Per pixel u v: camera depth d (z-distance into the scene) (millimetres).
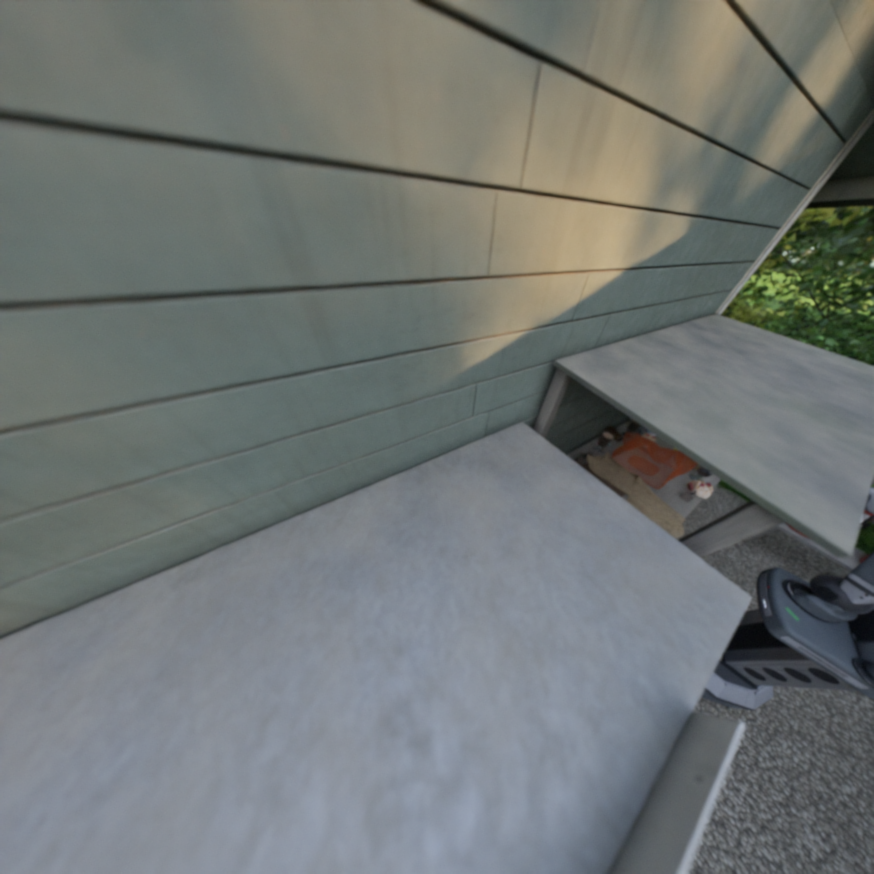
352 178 306
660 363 844
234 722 353
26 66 183
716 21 420
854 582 741
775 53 525
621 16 348
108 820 292
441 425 718
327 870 272
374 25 249
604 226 571
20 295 237
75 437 322
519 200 431
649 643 431
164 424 364
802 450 580
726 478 507
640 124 462
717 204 755
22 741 336
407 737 345
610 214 558
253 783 314
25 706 361
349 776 319
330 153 286
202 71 218
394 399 564
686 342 1008
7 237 217
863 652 746
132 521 426
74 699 367
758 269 1996
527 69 331
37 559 386
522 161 398
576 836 290
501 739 345
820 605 800
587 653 419
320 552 544
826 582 797
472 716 362
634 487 1350
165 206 249
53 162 207
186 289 291
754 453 556
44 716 354
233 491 493
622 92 412
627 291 793
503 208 425
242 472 478
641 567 532
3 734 341
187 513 471
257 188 272
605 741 346
